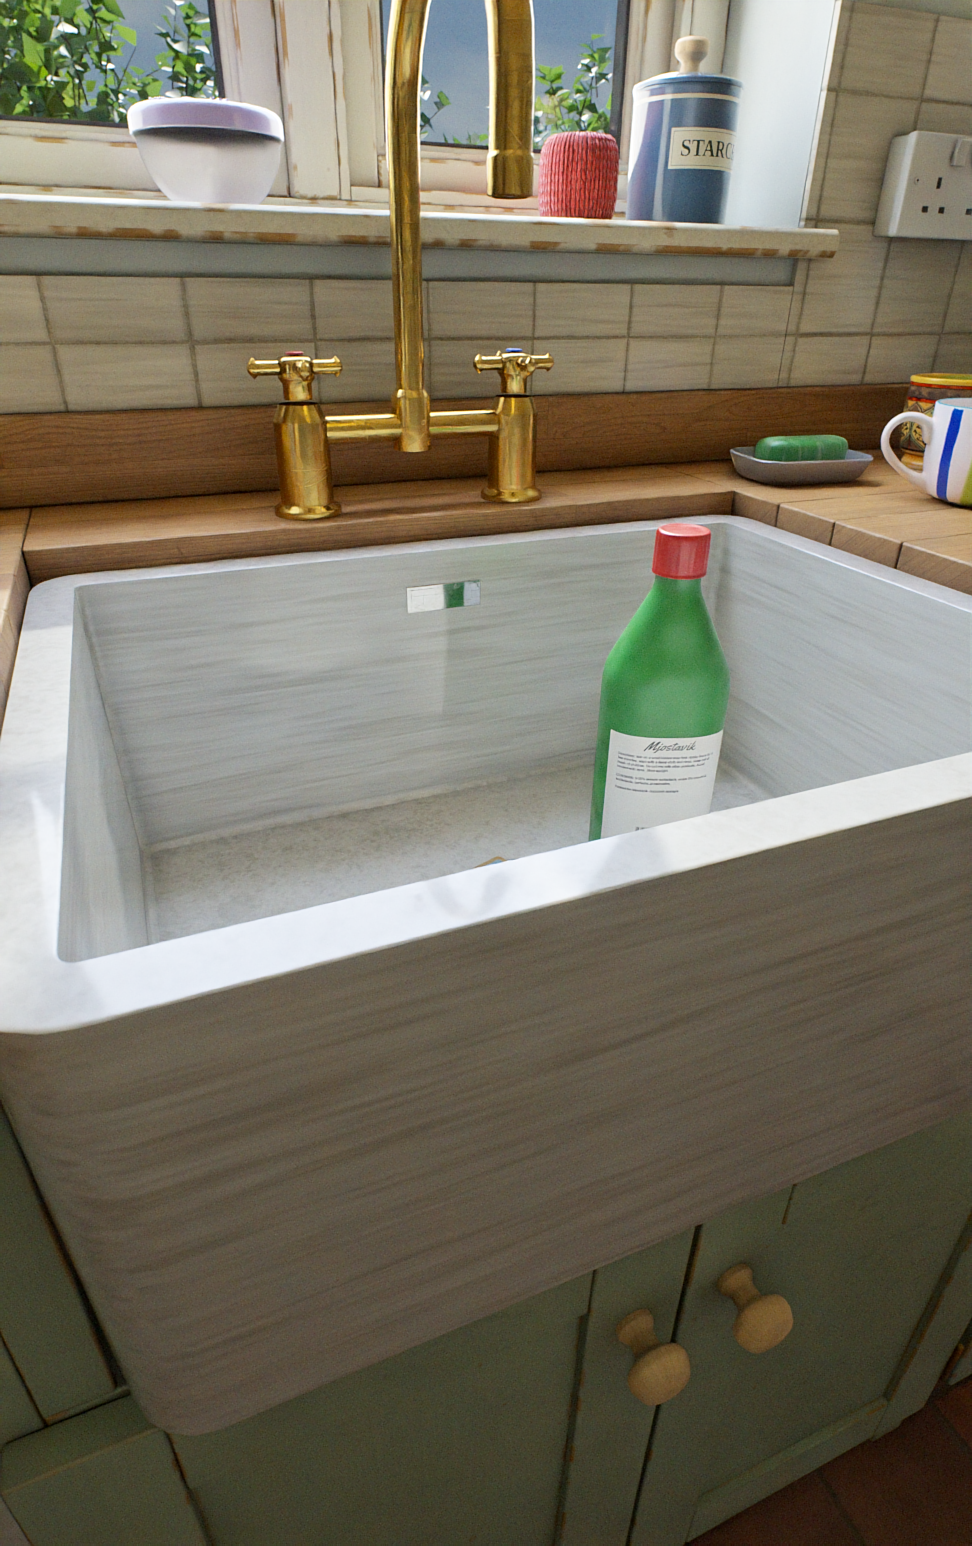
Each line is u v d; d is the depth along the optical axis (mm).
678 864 301
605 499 739
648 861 302
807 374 921
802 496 758
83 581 584
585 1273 448
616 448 863
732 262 840
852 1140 460
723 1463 706
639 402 849
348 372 745
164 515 673
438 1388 461
